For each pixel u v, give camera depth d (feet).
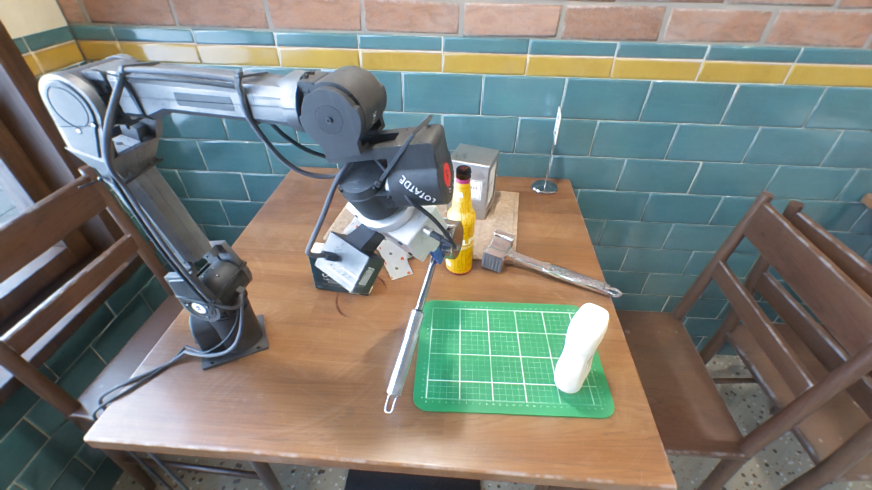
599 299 2.494
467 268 2.631
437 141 1.205
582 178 3.693
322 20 3.021
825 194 3.619
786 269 2.579
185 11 3.045
